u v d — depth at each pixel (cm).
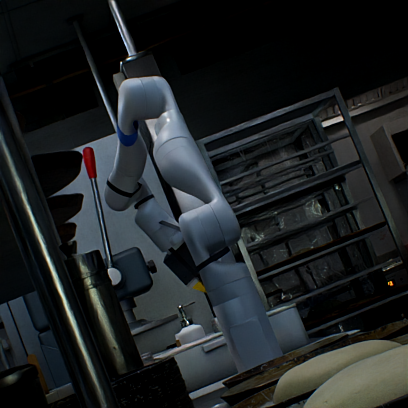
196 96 760.4
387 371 98.0
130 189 278.4
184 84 760.8
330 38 772.6
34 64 730.2
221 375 246.3
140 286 412.2
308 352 193.1
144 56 474.6
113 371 152.1
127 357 152.9
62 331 94.7
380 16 777.3
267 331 227.8
